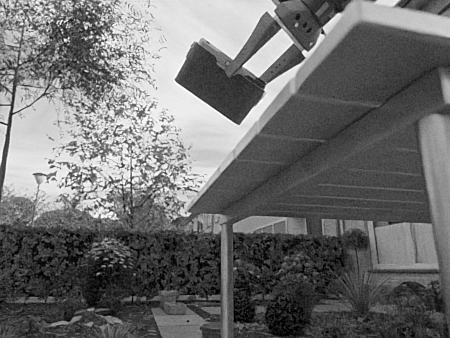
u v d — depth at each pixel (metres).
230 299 0.646
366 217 0.768
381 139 0.245
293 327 3.125
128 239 6.515
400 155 0.357
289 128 0.291
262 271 6.904
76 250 6.261
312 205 0.637
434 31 0.179
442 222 0.190
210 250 6.808
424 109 0.208
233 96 0.545
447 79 0.197
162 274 6.505
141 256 6.481
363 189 0.506
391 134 0.235
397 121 0.229
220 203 0.617
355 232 6.981
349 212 0.704
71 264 6.148
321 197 0.563
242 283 6.097
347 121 0.277
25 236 6.118
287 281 4.216
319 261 7.272
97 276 5.399
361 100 0.243
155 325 3.709
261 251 7.094
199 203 0.619
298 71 0.230
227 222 0.665
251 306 3.981
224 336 0.628
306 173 0.351
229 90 0.543
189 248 6.691
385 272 6.635
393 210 0.679
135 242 6.515
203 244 6.776
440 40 0.181
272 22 0.471
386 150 0.265
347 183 0.472
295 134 0.304
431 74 0.205
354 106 0.252
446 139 0.197
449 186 0.191
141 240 6.524
